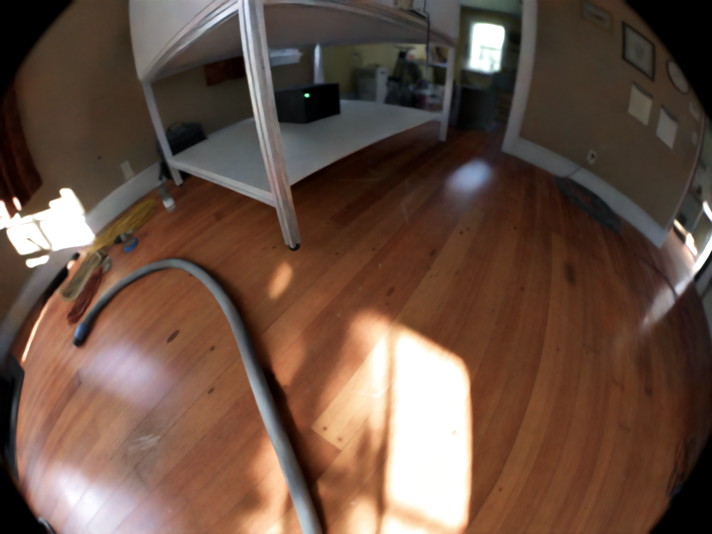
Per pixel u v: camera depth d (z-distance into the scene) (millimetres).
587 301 655
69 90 401
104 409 439
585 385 461
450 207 1025
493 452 410
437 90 4135
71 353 544
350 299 719
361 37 1214
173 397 512
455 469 400
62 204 796
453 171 1286
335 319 676
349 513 353
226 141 1194
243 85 1589
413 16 614
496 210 1021
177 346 616
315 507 362
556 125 1177
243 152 997
